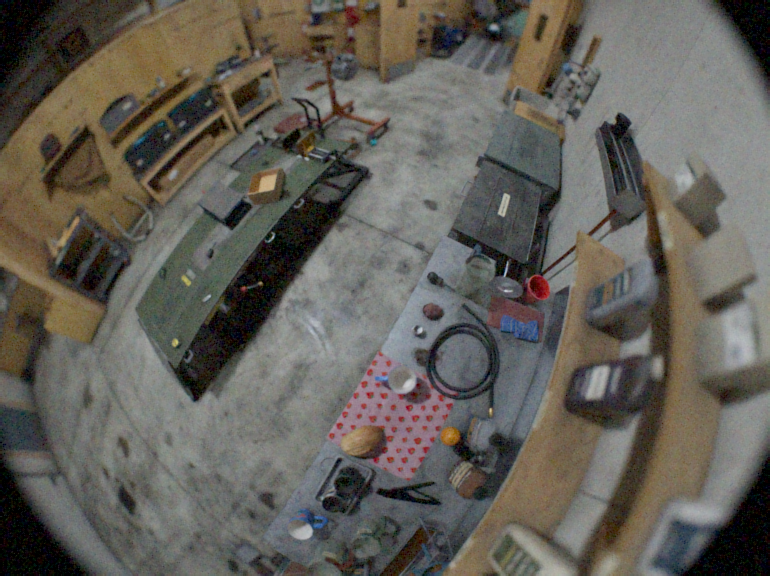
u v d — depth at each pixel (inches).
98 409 47.87
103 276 69.70
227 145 110.73
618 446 10.87
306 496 24.14
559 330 30.91
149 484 39.85
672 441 4.00
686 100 9.88
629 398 8.91
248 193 59.01
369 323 71.05
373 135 102.76
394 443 28.22
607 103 33.10
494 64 162.52
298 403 60.49
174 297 50.59
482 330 34.61
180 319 48.17
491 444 20.77
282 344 67.70
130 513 29.79
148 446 47.10
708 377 4.19
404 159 101.10
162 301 49.92
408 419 29.72
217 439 53.20
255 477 49.26
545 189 50.79
